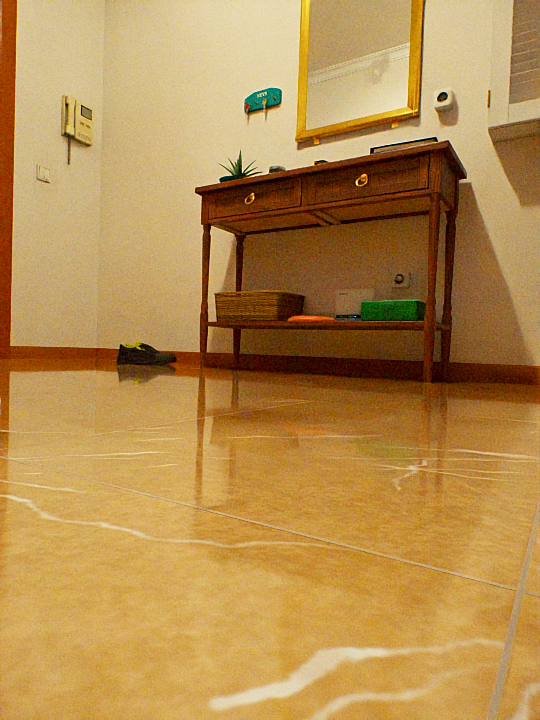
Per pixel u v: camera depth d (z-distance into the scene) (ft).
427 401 3.256
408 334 6.599
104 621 0.540
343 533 0.827
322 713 0.414
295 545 0.769
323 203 6.088
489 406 3.064
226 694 0.432
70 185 9.274
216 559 0.708
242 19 8.002
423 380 5.967
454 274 6.284
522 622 0.567
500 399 3.610
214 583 0.636
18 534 0.775
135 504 0.940
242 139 8.014
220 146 8.252
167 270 8.903
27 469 1.171
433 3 6.404
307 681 0.453
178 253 8.760
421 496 1.059
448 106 6.219
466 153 6.200
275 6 7.670
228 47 8.154
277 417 2.229
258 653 0.492
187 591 0.612
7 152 8.179
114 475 1.144
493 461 1.442
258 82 7.844
